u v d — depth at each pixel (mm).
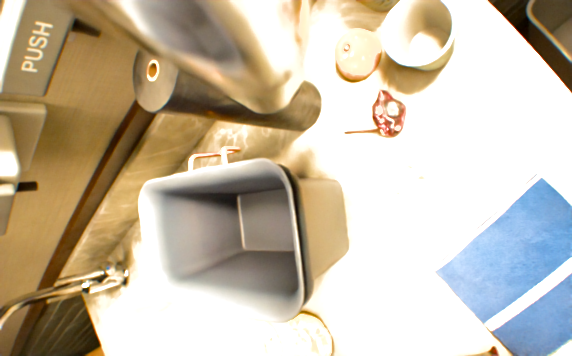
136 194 536
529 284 259
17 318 782
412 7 265
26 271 592
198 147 502
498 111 271
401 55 286
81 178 448
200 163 502
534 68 251
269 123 323
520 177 265
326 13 359
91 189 473
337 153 366
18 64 165
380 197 341
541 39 629
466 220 294
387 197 337
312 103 354
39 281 664
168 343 820
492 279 276
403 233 330
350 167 358
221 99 250
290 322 414
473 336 296
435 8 258
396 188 319
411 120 316
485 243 279
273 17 57
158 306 772
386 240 341
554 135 247
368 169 346
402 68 317
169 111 231
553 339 248
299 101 332
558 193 243
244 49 63
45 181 409
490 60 271
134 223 630
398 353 342
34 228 486
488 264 277
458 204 298
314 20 368
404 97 318
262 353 443
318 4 363
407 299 332
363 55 313
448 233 305
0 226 276
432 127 306
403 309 336
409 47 306
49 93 302
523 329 263
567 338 242
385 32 271
